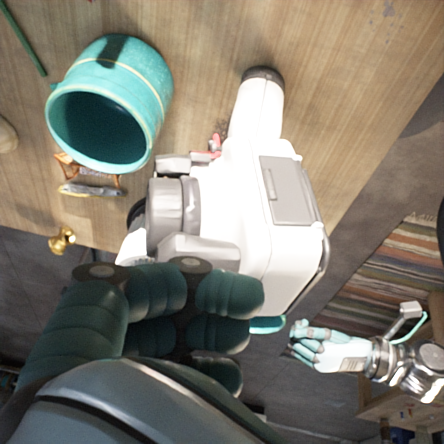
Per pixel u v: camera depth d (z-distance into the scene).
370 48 0.391
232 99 0.462
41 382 0.053
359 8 0.365
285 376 3.315
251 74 0.411
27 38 0.447
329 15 0.374
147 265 0.095
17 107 0.529
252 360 3.162
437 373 0.556
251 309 0.096
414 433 3.770
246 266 0.252
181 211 0.274
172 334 0.103
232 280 0.098
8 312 3.270
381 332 2.418
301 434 4.765
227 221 0.274
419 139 1.331
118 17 0.410
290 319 2.503
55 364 0.056
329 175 0.527
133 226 0.555
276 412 4.209
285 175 0.275
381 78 0.412
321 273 0.261
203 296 0.097
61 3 0.409
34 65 0.473
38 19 0.427
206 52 0.423
